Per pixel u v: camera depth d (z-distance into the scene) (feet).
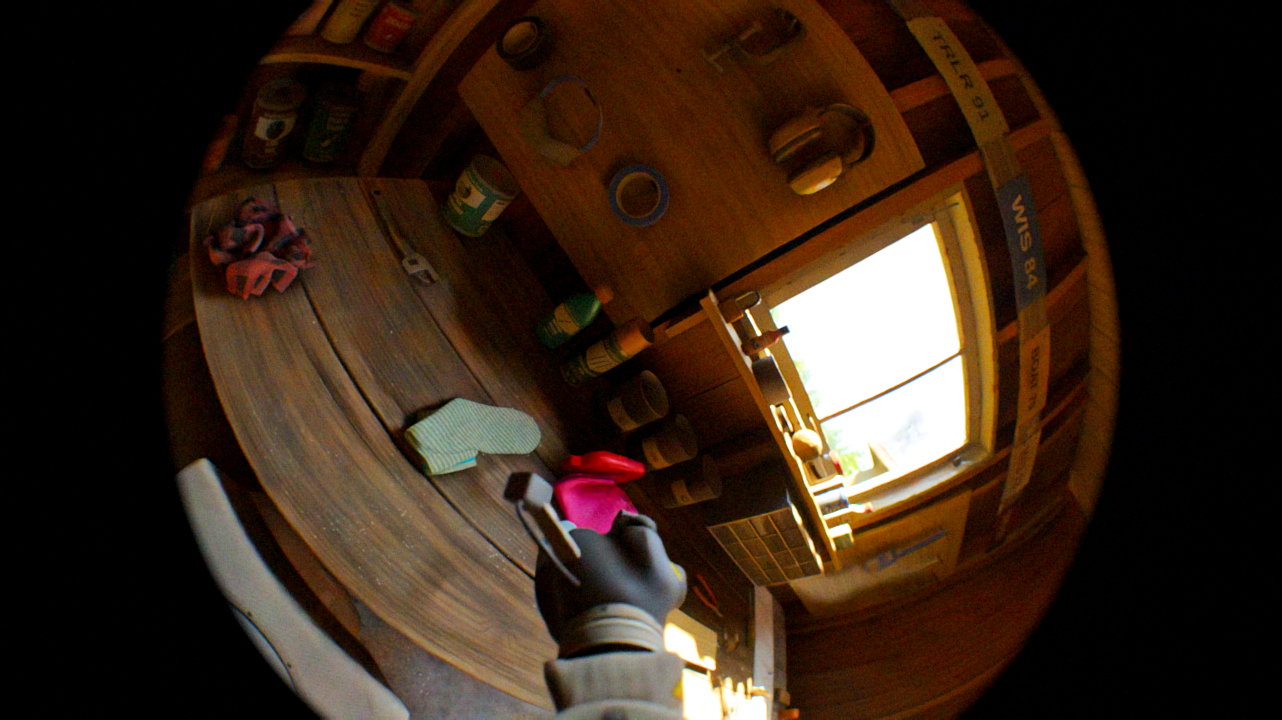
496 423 1.263
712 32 1.134
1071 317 1.027
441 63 1.452
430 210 1.415
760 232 1.586
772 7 0.958
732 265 1.708
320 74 1.069
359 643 0.681
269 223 0.546
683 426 2.146
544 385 1.670
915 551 2.280
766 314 2.012
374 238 1.044
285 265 0.558
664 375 2.519
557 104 1.521
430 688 1.536
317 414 0.644
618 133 1.534
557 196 1.789
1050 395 1.347
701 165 1.511
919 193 1.240
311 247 0.750
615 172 1.642
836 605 3.019
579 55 1.347
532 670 0.775
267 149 0.835
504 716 1.841
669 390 2.569
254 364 0.477
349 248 0.916
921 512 2.076
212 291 0.328
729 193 1.540
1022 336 1.213
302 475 0.528
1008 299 1.381
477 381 1.308
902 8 0.619
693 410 2.592
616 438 2.030
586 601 0.419
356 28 0.699
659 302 1.926
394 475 0.802
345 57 0.772
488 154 2.061
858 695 1.937
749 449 2.286
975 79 0.644
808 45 1.027
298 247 0.635
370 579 0.559
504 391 1.404
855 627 2.990
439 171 2.137
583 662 0.279
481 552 0.927
